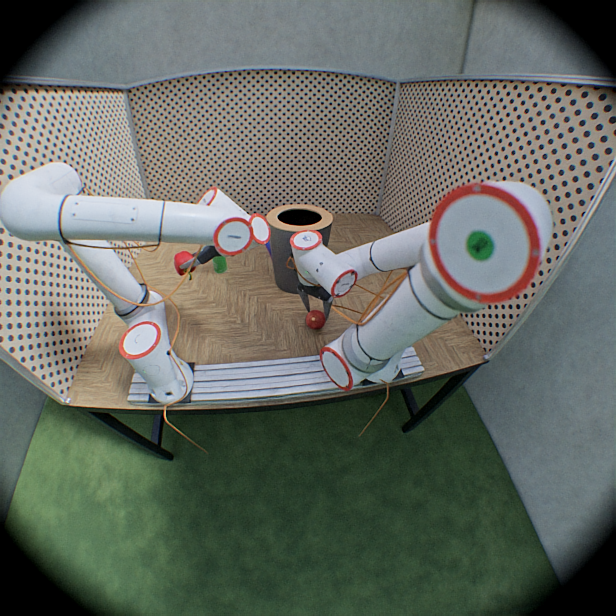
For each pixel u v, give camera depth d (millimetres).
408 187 1261
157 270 1120
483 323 837
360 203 1640
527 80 407
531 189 200
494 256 181
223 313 927
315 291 729
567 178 411
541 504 828
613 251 575
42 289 531
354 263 567
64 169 311
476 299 213
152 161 1167
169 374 558
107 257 445
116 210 301
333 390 700
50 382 524
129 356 463
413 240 432
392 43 947
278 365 737
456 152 828
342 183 1518
